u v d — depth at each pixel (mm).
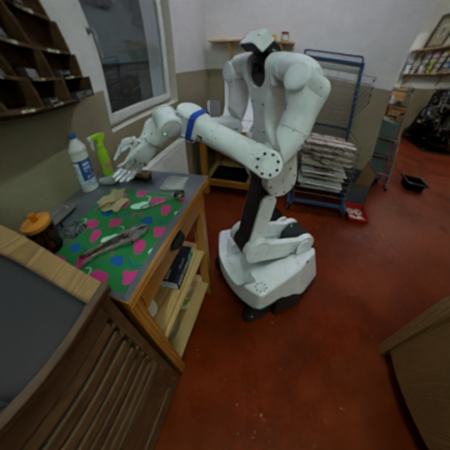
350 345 1182
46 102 568
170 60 1449
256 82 692
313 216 2171
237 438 839
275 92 655
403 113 4538
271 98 669
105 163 916
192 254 1173
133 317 585
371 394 951
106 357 422
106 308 416
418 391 798
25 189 644
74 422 342
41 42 604
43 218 540
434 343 763
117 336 465
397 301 1388
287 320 1352
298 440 827
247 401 975
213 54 1981
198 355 1179
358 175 2454
